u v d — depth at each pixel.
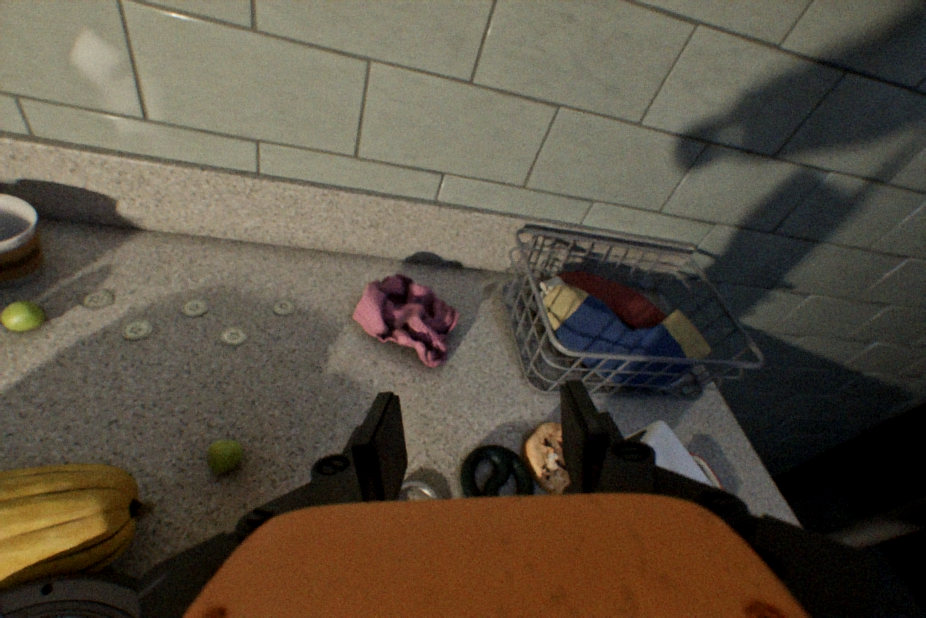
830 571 0.087
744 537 0.099
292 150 0.485
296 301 0.511
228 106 0.443
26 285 0.434
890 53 0.493
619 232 0.630
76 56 0.397
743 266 0.725
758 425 1.231
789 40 0.467
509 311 0.597
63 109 0.427
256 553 0.085
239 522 0.115
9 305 0.417
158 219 0.510
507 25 0.422
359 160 0.505
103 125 0.442
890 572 1.315
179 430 0.384
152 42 0.396
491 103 0.475
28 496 0.267
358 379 0.466
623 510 0.087
